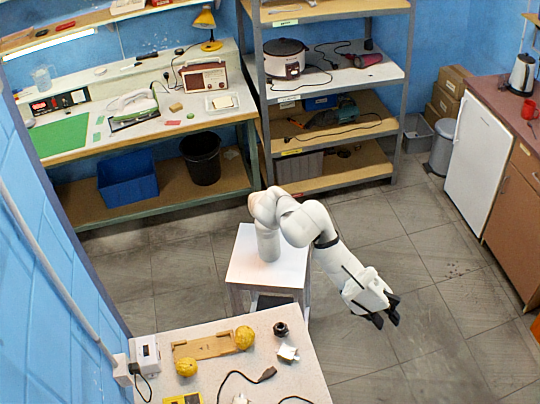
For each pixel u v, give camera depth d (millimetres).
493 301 2421
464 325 2334
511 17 2532
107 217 2853
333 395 2124
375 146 3270
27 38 2179
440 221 2893
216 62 2478
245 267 1846
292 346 1424
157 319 2495
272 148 2730
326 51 2823
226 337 1453
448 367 2166
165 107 2456
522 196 2171
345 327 2400
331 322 2429
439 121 3050
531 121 2146
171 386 1337
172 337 1466
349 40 2935
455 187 2877
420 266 2650
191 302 2571
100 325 1194
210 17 2453
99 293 1299
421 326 2361
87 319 1093
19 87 2544
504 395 2002
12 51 2149
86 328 1035
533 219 2107
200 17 2438
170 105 2466
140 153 3016
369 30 2930
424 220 2909
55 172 3062
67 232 1124
